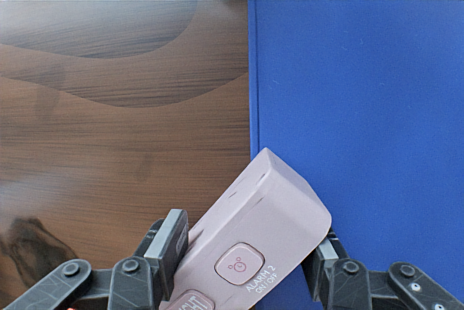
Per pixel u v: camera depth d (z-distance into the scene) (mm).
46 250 139
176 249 80
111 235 142
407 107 148
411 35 151
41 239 140
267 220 75
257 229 75
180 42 149
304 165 146
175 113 147
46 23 148
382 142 147
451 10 153
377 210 145
